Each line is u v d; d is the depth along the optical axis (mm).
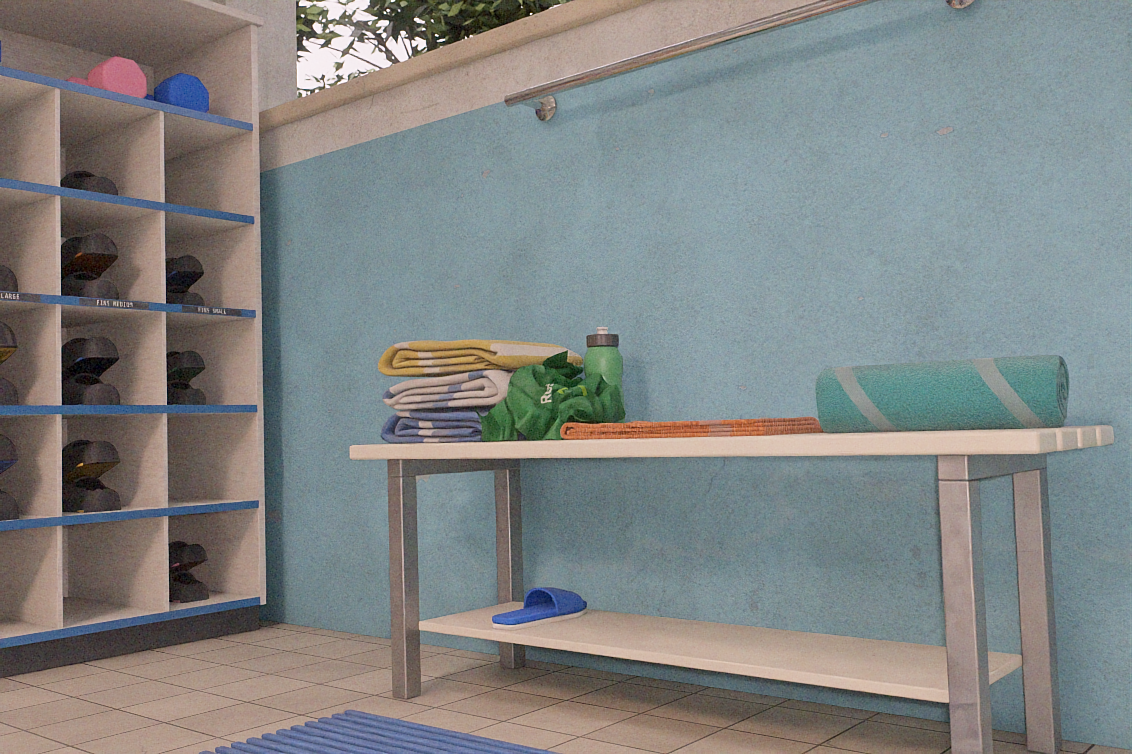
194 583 2512
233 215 2484
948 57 1589
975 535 1222
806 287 1727
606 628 1710
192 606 2362
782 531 1745
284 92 2923
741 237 1805
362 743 1514
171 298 2472
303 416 2551
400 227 2348
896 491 1625
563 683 1883
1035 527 1421
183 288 2531
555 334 2060
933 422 1378
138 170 2414
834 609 1685
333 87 2459
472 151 2213
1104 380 1445
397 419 1915
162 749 1557
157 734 1637
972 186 1563
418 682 1822
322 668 2066
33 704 1851
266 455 2641
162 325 2338
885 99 1650
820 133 1718
